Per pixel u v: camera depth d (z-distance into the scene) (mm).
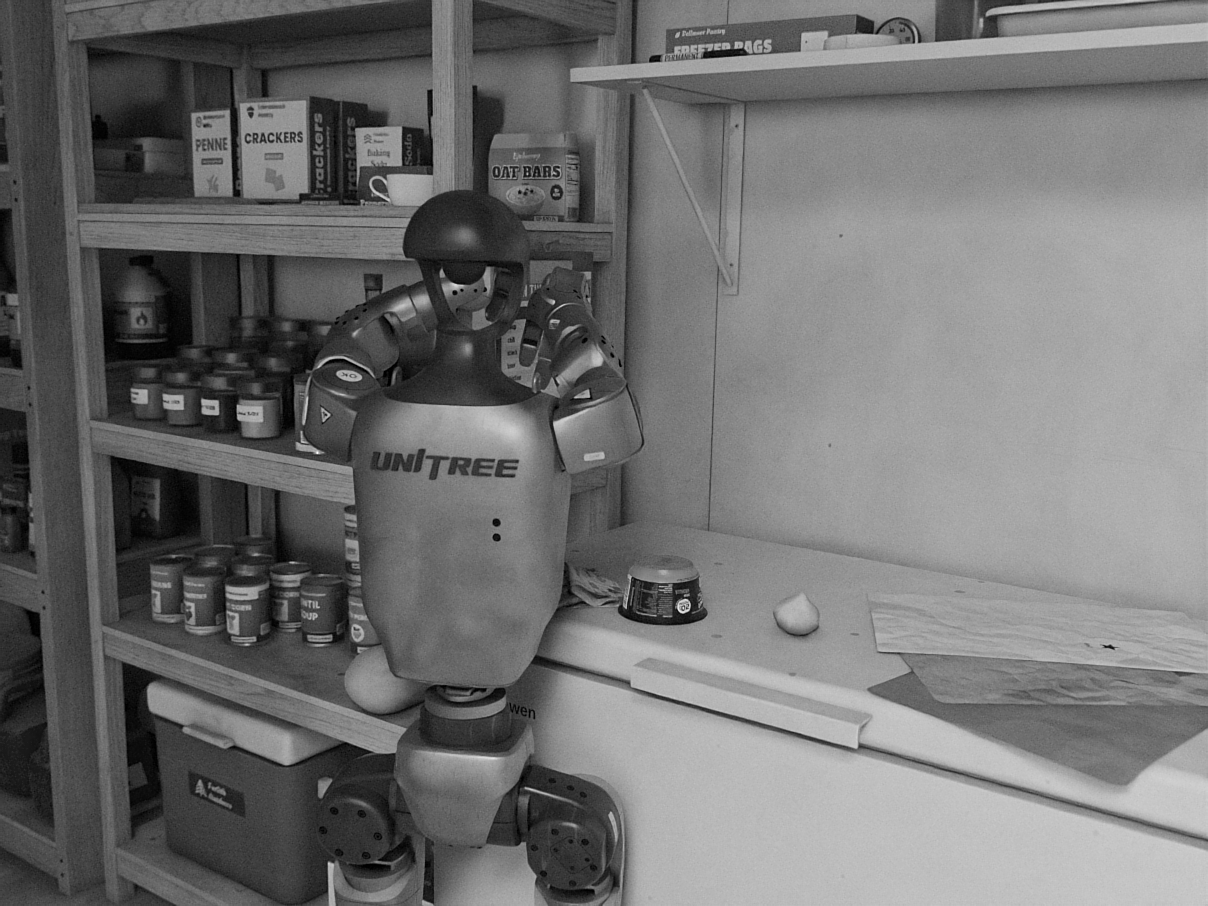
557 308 1444
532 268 1729
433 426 1165
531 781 1274
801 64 1437
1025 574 1673
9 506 2411
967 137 1635
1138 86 1506
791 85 1609
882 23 1605
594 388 1191
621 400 1186
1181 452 1537
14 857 2505
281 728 2069
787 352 1834
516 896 1498
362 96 2261
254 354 2194
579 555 1676
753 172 1824
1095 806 1088
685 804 1329
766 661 1274
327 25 2106
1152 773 1038
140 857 2282
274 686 1970
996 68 1409
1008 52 1301
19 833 2444
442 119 1596
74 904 2338
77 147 2084
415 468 1169
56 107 2146
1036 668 1262
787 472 1862
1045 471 1638
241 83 2355
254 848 2147
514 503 1163
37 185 2135
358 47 2184
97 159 2275
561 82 2000
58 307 2195
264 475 1913
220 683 2056
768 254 1829
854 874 1221
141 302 2384
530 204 1926
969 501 1704
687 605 1394
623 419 1187
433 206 1146
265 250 1837
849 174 1738
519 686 1446
